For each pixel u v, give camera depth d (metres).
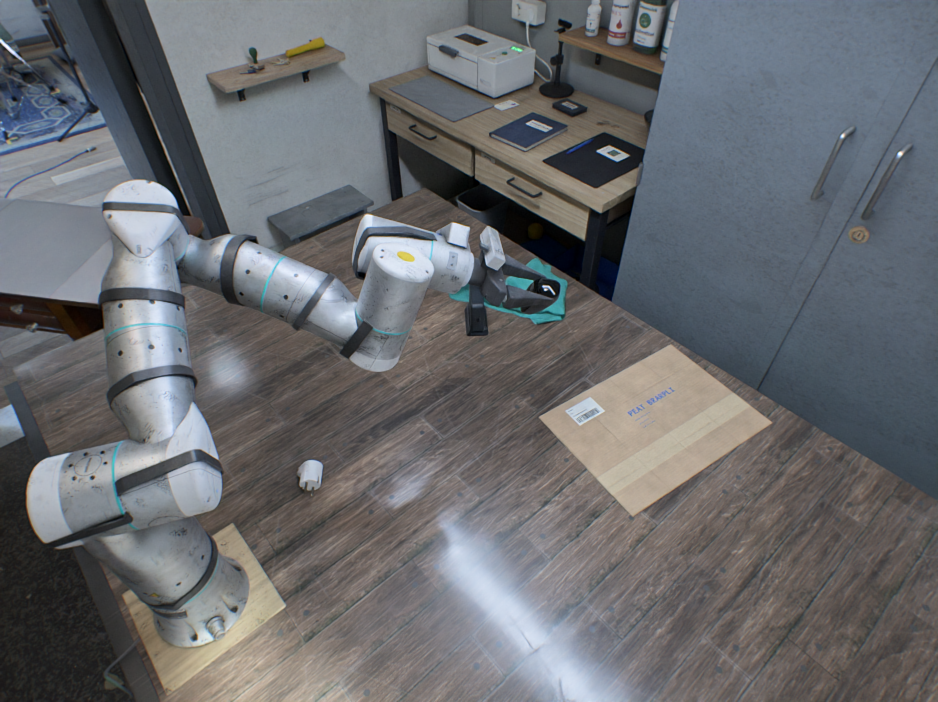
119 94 2.051
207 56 1.955
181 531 0.846
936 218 1.123
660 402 1.340
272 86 2.147
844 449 1.247
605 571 1.069
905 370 1.303
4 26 5.138
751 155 1.334
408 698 0.932
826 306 1.370
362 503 1.175
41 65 4.956
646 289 1.775
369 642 0.991
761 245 1.420
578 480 1.203
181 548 0.848
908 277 1.209
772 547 1.097
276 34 2.059
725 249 1.501
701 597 1.034
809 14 1.123
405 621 1.014
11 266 1.773
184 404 0.800
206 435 0.809
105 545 0.760
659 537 1.114
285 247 2.478
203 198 2.193
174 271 0.881
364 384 1.398
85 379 1.425
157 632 1.001
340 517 1.154
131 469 0.731
